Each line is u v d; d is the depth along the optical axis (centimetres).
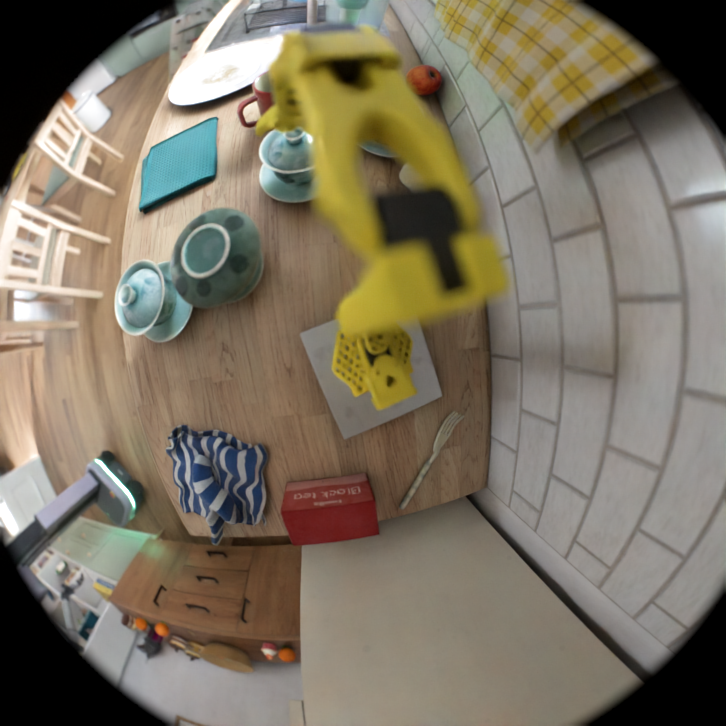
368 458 36.4
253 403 31.8
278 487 34.0
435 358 36.6
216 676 34.5
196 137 22.1
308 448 34.3
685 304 8.2
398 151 8.5
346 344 30.1
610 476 16.4
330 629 20.7
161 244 25.3
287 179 24.4
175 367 28.5
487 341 38.2
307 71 5.4
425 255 7.2
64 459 80.3
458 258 8.0
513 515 34.2
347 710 8.0
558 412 24.9
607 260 15.2
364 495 30.6
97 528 80.8
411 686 11.3
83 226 69.0
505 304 32.3
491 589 24.1
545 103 9.3
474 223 8.4
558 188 17.6
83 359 85.0
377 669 14.2
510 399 34.2
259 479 32.1
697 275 6.4
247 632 52.6
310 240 30.6
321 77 5.6
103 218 75.0
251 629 54.7
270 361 31.7
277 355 31.8
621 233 12.6
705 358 6.8
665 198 6.9
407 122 6.9
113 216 77.9
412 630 20.0
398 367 26.1
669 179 5.6
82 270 76.1
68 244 66.0
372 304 9.5
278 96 8.4
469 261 7.6
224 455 29.3
